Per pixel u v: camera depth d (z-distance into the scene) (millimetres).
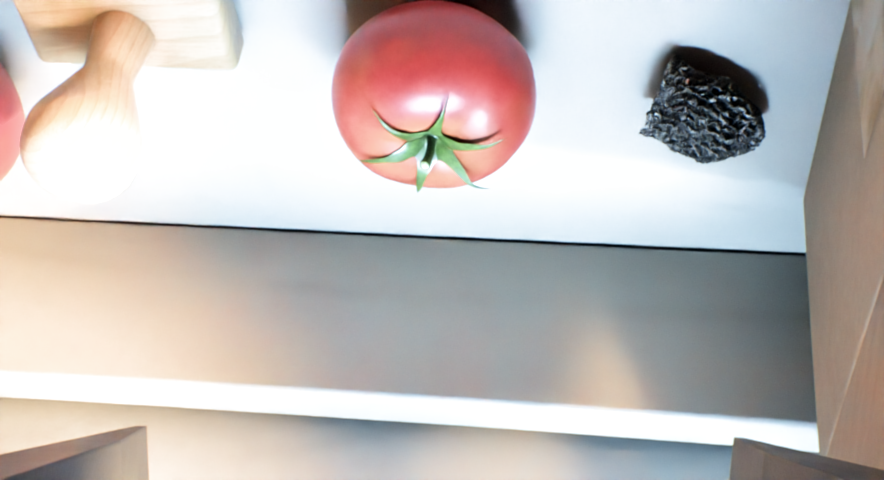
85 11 383
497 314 450
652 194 441
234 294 465
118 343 456
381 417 443
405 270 465
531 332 444
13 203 490
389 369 440
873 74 323
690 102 380
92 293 470
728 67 392
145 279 472
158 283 470
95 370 450
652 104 386
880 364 268
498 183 446
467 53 354
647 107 409
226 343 452
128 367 449
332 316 455
